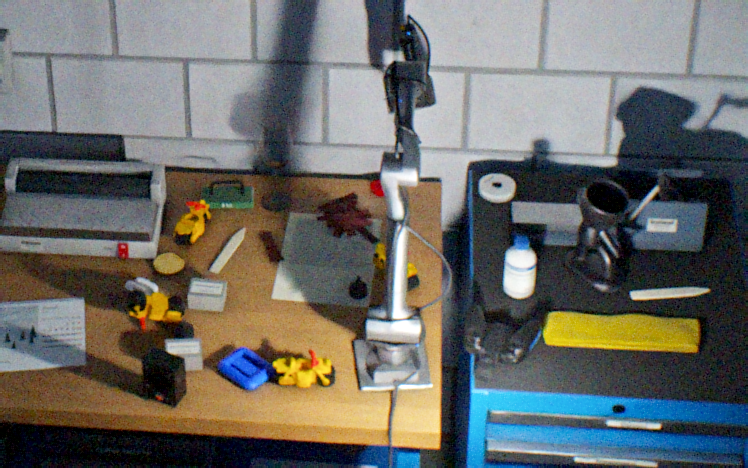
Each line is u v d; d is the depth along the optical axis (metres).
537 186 4.522
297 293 4.352
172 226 4.565
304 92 4.586
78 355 4.227
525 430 4.086
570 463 4.082
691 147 4.520
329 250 4.463
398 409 4.048
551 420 4.023
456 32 4.434
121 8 4.525
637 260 4.296
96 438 4.721
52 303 4.367
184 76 4.616
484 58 4.463
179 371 4.056
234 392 4.115
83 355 4.226
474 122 4.565
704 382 3.986
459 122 4.572
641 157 4.563
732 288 4.206
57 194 4.568
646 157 4.561
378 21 4.447
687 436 4.033
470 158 4.625
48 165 4.602
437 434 3.991
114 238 4.453
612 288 4.217
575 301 4.202
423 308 4.092
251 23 4.506
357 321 4.268
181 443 4.690
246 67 4.569
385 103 4.571
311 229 4.526
